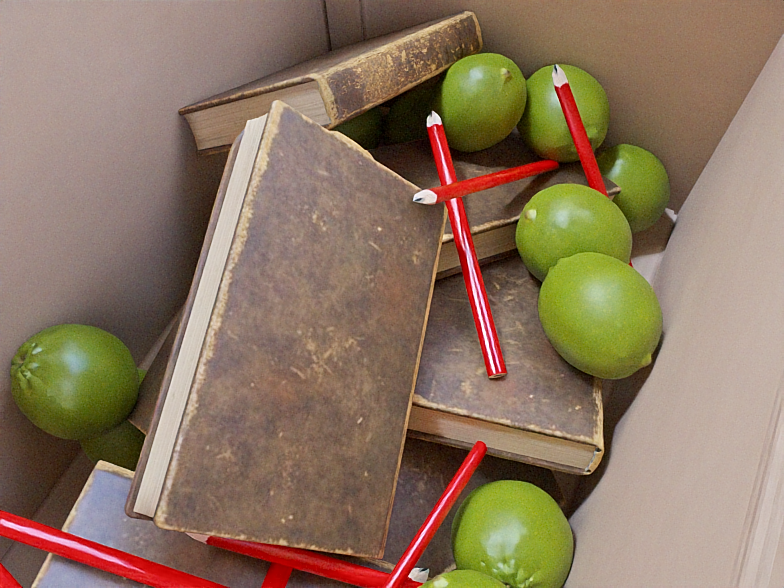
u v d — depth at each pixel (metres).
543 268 0.400
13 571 0.429
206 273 0.294
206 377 0.264
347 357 0.312
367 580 0.314
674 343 0.322
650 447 0.278
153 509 0.259
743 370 0.196
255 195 0.286
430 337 0.389
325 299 0.306
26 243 0.350
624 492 0.292
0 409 0.380
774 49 0.400
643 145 0.508
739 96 0.439
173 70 0.402
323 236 0.308
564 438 0.347
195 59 0.417
